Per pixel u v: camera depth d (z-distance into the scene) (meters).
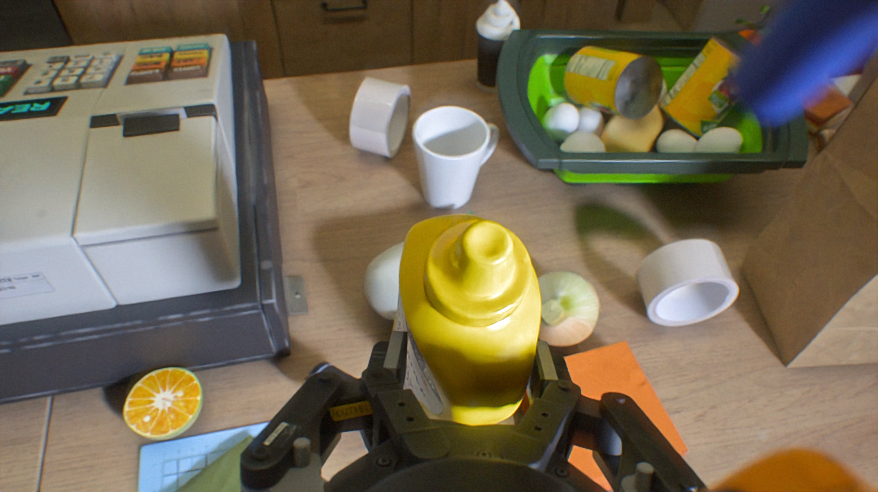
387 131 0.794
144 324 0.572
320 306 0.711
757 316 0.729
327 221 0.784
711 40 0.794
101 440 0.609
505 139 0.887
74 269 0.526
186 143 0.564
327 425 0.230
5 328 0.558
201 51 0.704
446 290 0.233
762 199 0.841
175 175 0.540
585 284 0.660
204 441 0.610
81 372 0.610
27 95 0.627
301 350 0.677
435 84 0.953
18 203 0.517
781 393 0.672
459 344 0.246
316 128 0.883
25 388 0.611
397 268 0.650
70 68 0.672
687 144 0.817
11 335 0.555
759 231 0.807
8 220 0.506
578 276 0.667
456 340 0.245
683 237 0.795
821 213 0.627
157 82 0.648
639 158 0.713
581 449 0.586
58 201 0.520
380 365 0.253
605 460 0.227
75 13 1.875
